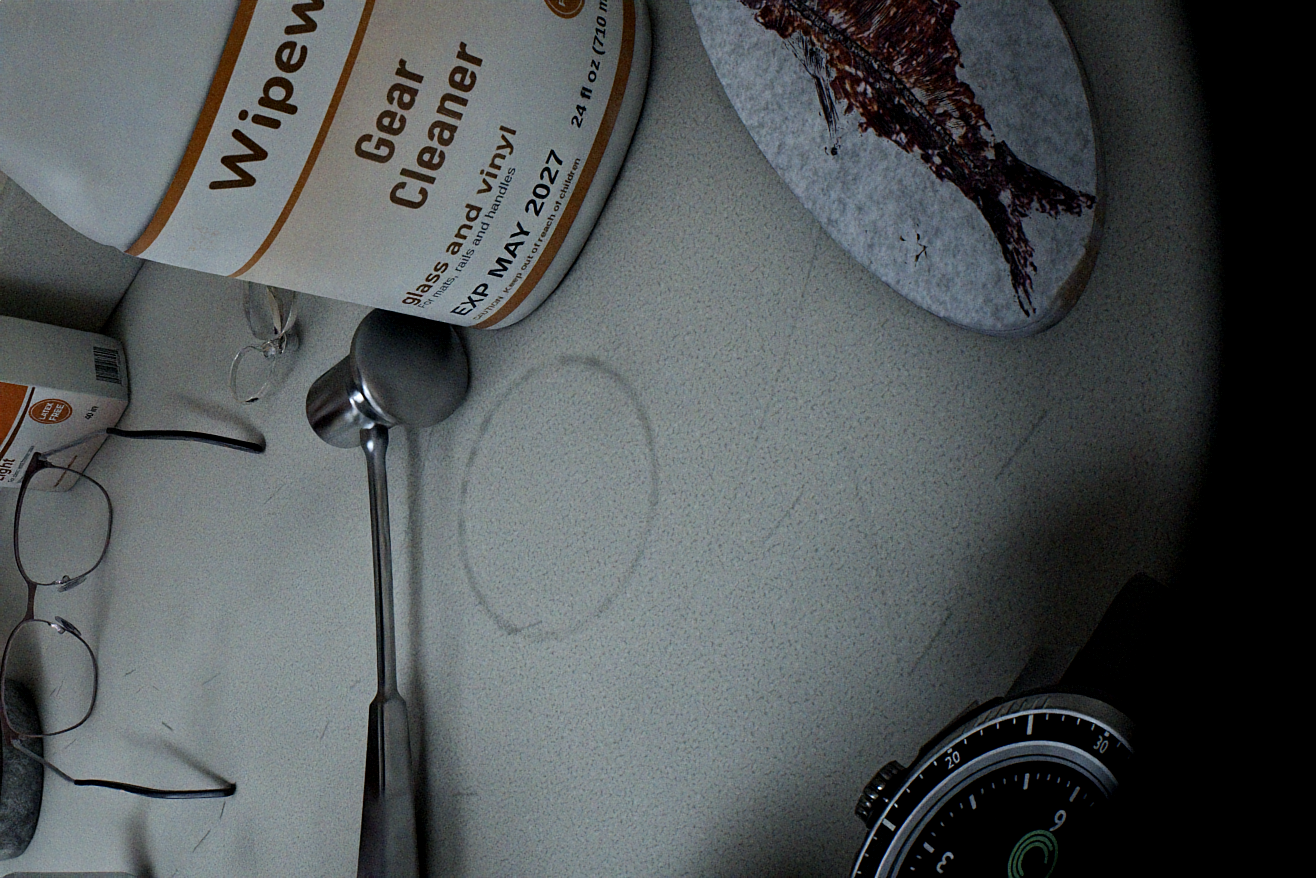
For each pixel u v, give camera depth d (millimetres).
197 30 188
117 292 526
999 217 117
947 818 68
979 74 122
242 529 371
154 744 399
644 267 213
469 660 242
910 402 139
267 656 335
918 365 139
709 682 170
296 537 335
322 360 342
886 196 142
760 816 146
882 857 73
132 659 437
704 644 174
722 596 173
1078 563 96
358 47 194
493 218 219
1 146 206
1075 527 99
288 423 355
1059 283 104
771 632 159
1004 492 115
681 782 168
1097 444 97
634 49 211
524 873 200
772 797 145
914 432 137
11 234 488
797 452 163
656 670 184
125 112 195
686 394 195
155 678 412
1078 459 101
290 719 313
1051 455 107
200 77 192
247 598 357
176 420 443
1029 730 61
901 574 133
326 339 342
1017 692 68
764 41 174
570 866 188
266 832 308
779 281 175
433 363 264
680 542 188
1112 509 92
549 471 232
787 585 158
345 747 282
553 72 206
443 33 197
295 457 346
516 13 199
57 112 197
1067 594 97
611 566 205
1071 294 103
